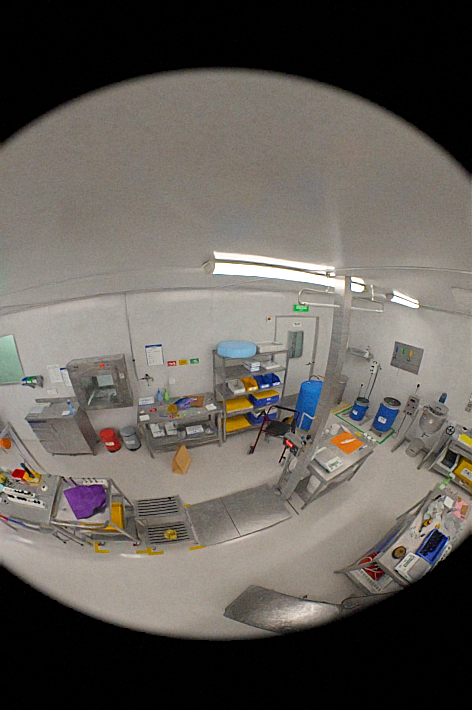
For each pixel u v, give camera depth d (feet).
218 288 8.167
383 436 7.592
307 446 4.260
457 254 0.488
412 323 6.767
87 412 7.861
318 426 3.906
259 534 3.860
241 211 0.897
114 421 8.493
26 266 1.100
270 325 9.694
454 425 3.477
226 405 9.134
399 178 0.226
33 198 0.312
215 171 0.482
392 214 0.515
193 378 9.202
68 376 7.040
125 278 3.365
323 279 3.150
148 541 3.042
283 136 0.231
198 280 4.892
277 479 6.400
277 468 7.038
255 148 0.318
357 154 0.211
